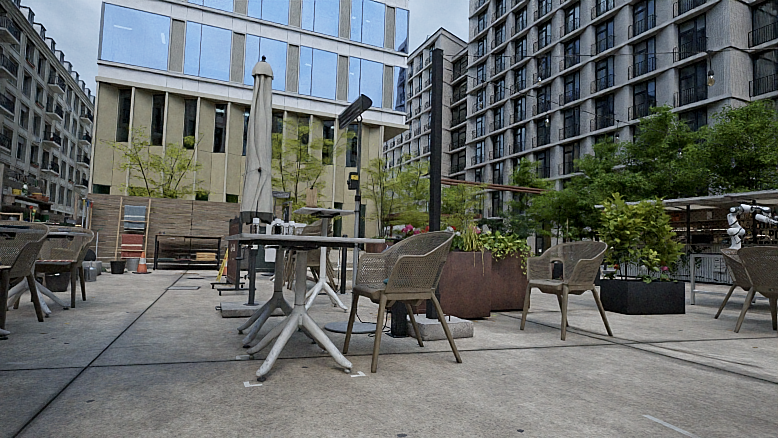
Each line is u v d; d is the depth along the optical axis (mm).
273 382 2167
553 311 5165
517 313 4898
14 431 1530
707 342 3558
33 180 6614
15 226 2812
